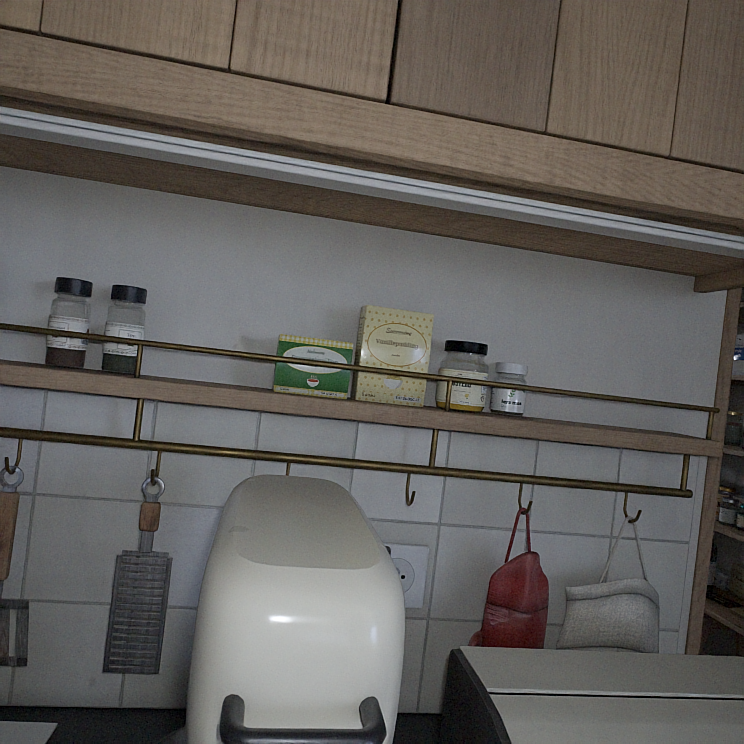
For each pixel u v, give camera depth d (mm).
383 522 810
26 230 737
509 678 574
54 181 742
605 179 508
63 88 435
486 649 631
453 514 826
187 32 449
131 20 442
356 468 758
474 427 739
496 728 500
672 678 615
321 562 342
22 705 739
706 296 898
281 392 727
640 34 511
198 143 494
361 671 308
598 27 505
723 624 2595
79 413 742
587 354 867
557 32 501
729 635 2806
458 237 820
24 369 651
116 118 527
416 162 485
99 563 750
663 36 515
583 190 506
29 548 736
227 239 778
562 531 854
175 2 447
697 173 523
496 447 835
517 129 501
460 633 831
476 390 763
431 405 829
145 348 764
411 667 820
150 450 759
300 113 464
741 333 2948
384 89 475
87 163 676
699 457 892
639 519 875
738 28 527
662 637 884
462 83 485
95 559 749
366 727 283
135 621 700
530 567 759
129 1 441
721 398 901
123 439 709
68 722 720
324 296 801
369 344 755
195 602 770
